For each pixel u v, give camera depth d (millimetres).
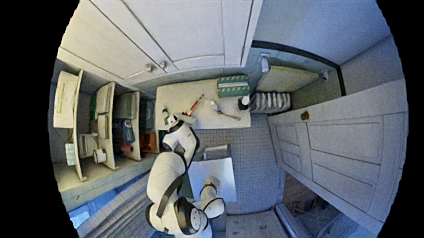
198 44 245
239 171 1599
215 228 1537
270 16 284
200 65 343
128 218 404
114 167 464
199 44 245
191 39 221
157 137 1204
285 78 631
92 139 385
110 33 85
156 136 1204
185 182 1580
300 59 520
